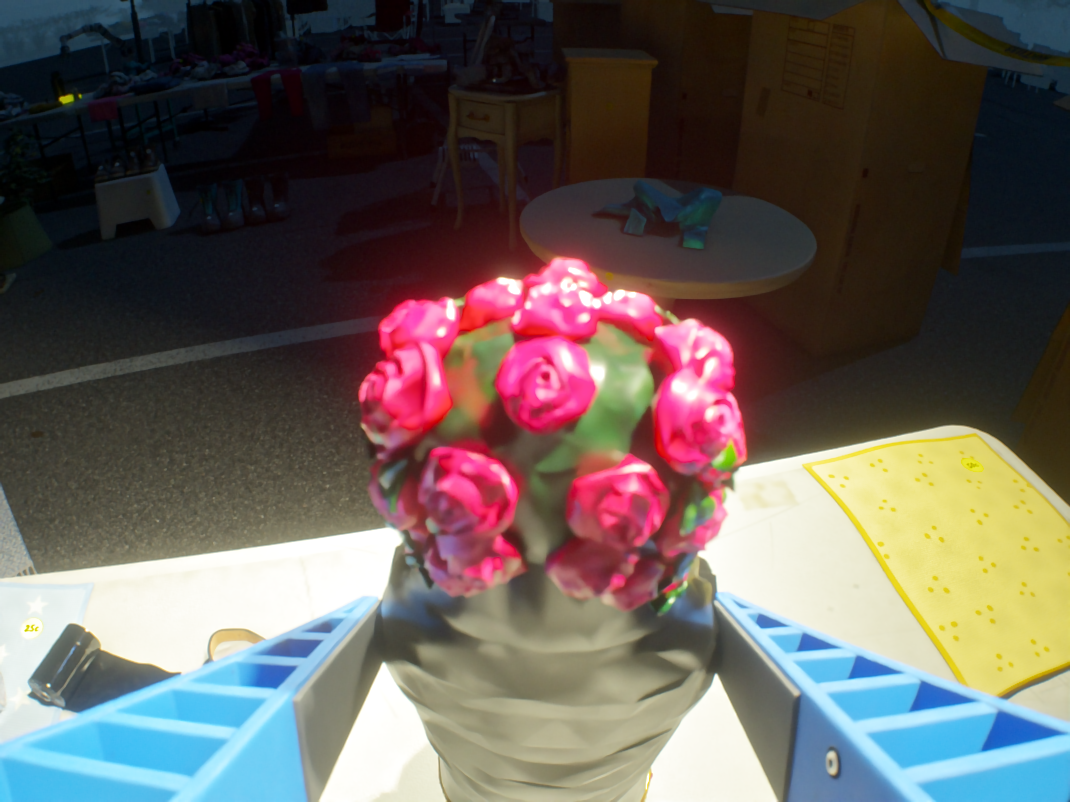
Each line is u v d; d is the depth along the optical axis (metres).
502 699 0.119
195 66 3.979
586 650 0.106
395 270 2.719
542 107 2.656
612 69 2.197
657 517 0.073
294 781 0.095
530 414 0.071
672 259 1.268
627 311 0.080
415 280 2.637
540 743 0.143
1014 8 39.588
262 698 0.095
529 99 2.552
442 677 0.121
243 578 0.478
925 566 0.486
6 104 3.534
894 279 2.109
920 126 1.788
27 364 2.144
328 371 2.089
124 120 6.253
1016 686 0.389
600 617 0.094
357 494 1.630
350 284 2.613
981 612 0.445
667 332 0.078
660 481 0.073
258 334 2.289
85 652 0.390
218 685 0.098
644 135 2.338
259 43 5.382
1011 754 0.068
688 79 2.678
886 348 2.241
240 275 2.711
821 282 2.071
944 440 0.616
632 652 0.109
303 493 1.629
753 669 0.119
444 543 0.080
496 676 0.114
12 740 0.070
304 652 0.124
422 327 0.076
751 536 0.519
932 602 0.456
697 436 0.071
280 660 0.112
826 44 1.771
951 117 1.811
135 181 3.080
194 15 4.815
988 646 0.419
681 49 2.597
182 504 1.584
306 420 1.877
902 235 2.007
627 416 0.074
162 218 3.220
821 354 2.180
